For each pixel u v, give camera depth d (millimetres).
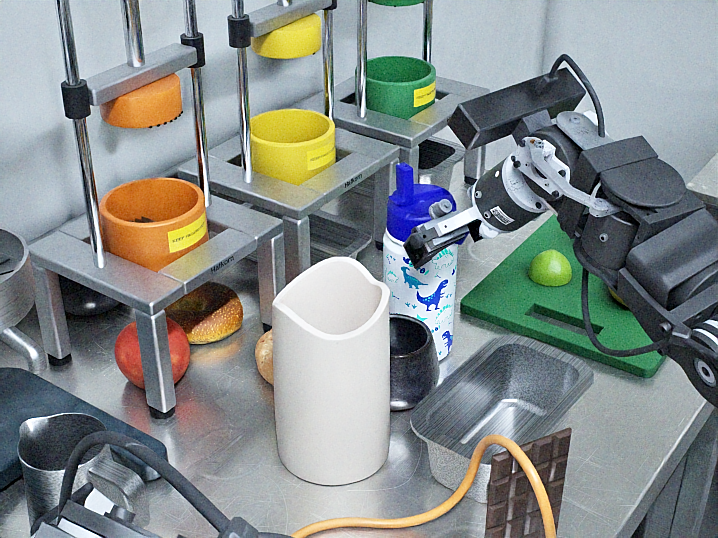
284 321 835
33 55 1086
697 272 703
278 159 1108
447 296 1019
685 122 2035
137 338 990
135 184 1028
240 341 1087
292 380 858
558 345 1075
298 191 1088
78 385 1024
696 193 1376
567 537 853
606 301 1129
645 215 732
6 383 981
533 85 849
